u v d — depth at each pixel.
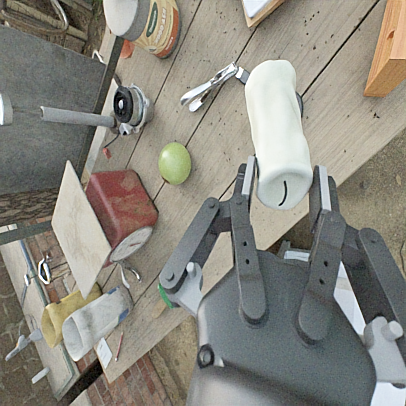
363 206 0.962
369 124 0.310
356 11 0.298
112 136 0.658
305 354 0.087
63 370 1.764
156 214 0.573
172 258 0.119
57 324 0.692
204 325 0.098
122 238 0.489
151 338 0.713
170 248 0.590
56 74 0.607
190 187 0.517
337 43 0.316
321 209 0.127
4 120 0.408
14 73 0.539
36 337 1.913
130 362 0.820
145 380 2.006
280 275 0.107
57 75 0.610
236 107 0.420
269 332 0.093
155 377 2.080
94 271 0.453
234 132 0.431
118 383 1.855
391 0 0.262
